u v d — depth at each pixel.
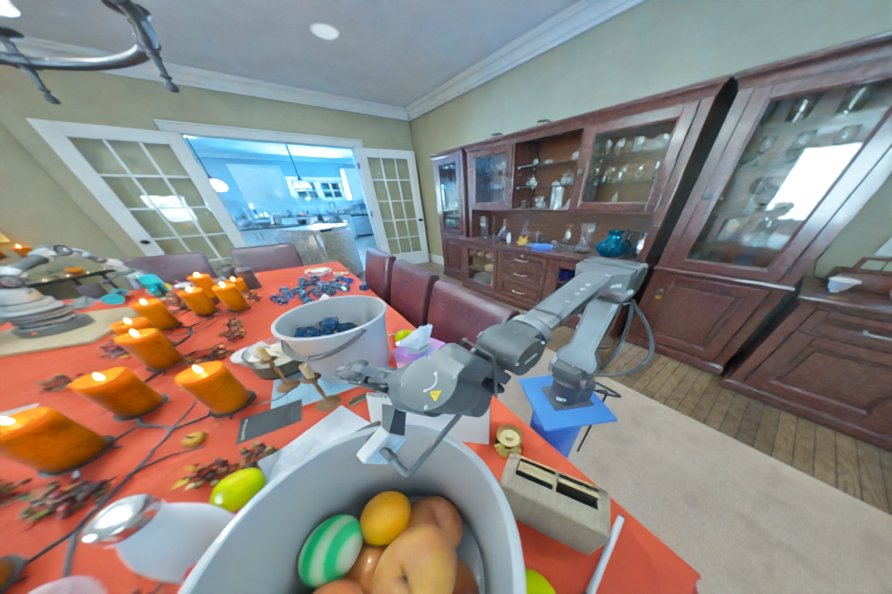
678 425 1.223
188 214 2.501
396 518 0.315
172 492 0.441
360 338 0.608
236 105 2.420
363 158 3.195
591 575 0.331
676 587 0.317
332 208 7.425
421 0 1.471
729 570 0.753
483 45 1.926
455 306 0.838
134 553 0.243
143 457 0.504
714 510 0.895
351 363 0.303
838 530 0.833
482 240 2.673
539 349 0.265
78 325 1.016
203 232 2.624
